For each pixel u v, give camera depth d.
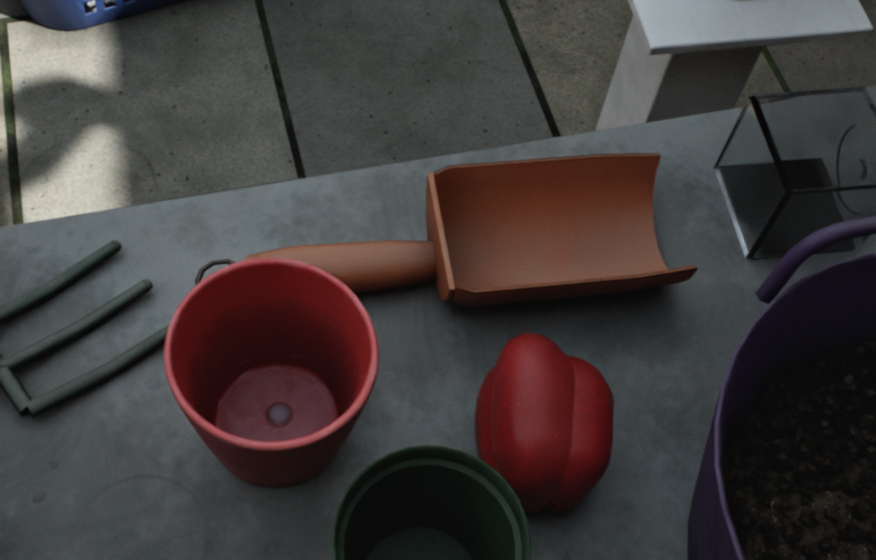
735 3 1.020
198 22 1.972
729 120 0.779
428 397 0.645
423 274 0.665
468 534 0.580
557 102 1.936
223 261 0.663
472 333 0.670
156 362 0.644
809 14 1.019
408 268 0.661
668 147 0.761
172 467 0.610
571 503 0.580
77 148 1.802
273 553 0.589
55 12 1.880
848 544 0.552
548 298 0.654
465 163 0.740
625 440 0.640
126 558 0.581
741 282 0.706
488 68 1.966
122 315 0.658
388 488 0.552
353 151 1.843
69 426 0.618
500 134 1.887
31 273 0.669
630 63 1.201
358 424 0.632
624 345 0.674
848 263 0.560
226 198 0.709
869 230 0.533
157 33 1.950
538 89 1.952
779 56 2.038
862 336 0.604
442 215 0.690
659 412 0.651
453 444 0.630
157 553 0.584
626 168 0.695
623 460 0.633
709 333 0.683
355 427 0.631
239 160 1.815
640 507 0.619
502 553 0.545
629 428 0.644
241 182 1.791
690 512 0.603
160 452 0.614
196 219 0.699
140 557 0.582
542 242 0.703
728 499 0.558
